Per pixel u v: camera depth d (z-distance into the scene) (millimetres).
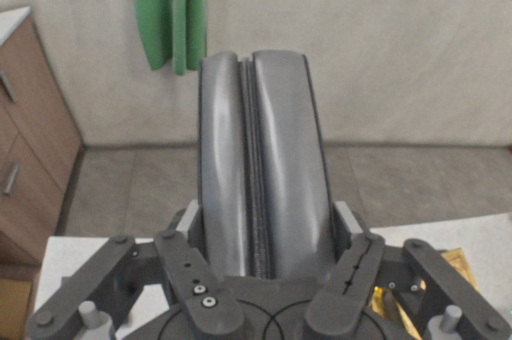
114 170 1557
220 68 175
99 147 1636
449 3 1060
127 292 112
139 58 1212
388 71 1364
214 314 68
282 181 148
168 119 1520
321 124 1641
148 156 1628
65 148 1345
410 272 108
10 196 902
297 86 171
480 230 447
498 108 1599
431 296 89
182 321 76
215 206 147
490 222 458
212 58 182
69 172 1386
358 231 125
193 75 1317
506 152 1909
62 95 1309
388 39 1218
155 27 1042
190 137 1644
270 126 160
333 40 1219
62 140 1313
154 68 1178
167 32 1110
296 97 167
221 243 141
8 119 889
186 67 1189
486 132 1790
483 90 1474
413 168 1727
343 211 145
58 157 1274
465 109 1599
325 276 134
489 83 1431
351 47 1250
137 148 1655
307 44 1231
